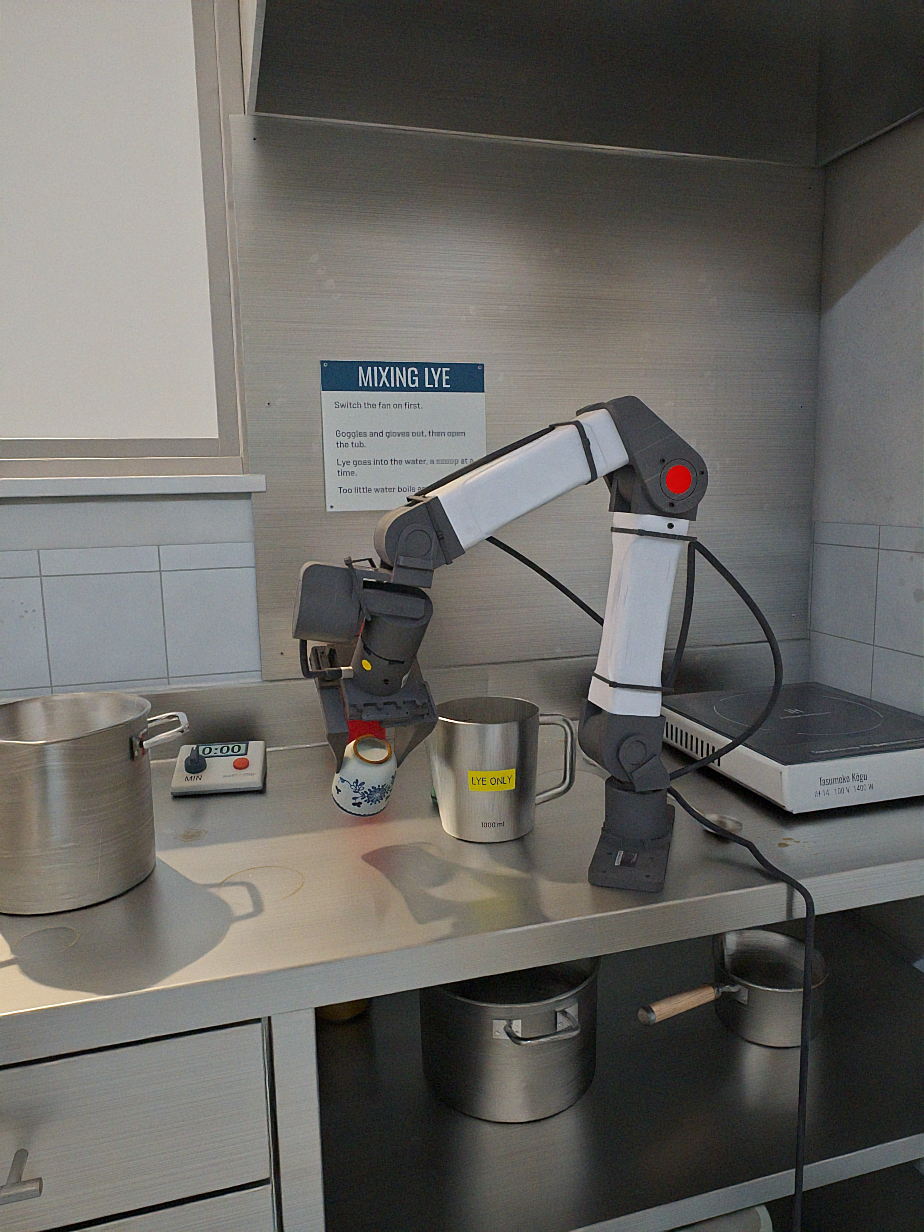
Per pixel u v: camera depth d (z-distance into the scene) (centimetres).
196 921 75.3
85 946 71.5
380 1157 92.3
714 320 135.1
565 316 128.2
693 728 112.6
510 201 123.5
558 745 123.5
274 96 112.1
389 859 87.0
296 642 123.8
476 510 76.9
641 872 80.7
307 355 118.7
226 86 114.6
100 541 115.3
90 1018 64.0
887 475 128.5
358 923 74.4
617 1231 84.2
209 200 120.7
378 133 117.2
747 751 101.4
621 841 86.3
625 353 131.7
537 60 120.8
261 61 111.1
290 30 111.5
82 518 114.3
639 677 83.6
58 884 76.5
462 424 125.5
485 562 130.1
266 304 116.3
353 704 81.6
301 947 70.7
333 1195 87.4
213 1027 67.8
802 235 137.3
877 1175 128.2
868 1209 122.3
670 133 127.8
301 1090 72.4
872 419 130.7
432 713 85.9
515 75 120.3
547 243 125.9
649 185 129.0
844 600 138.7
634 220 129.1
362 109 115.3
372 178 117.8
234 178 113.0
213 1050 67.5
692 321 134.0
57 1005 63.4
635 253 129.9
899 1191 125.2
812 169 136.2
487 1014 94.7
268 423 118.5
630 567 82.2
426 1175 89.7
